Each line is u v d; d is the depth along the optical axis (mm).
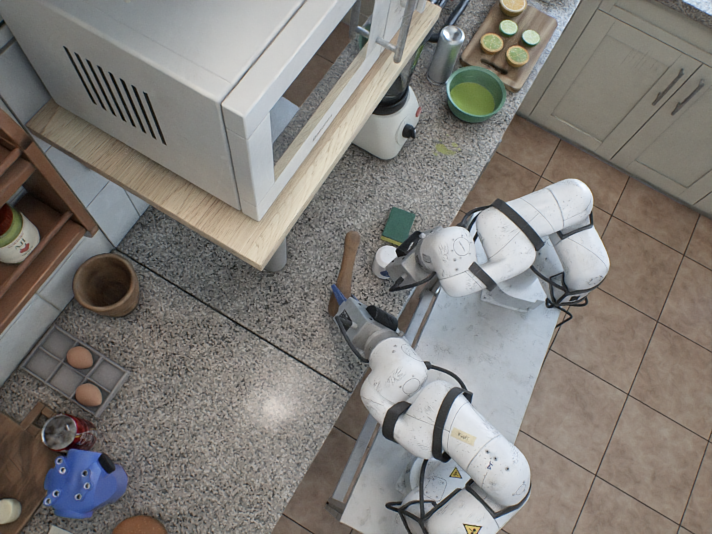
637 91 2113
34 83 836
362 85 935
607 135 2360
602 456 2141
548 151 2567
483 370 1449
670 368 2278
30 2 625
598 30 1985
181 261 1312
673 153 2258
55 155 960
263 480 1173
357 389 2147
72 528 1114
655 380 2256
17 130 694
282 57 615
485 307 1505
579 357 2261
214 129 647
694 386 2262
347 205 1394
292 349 1267
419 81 1533
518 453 849
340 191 1405
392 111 1328
